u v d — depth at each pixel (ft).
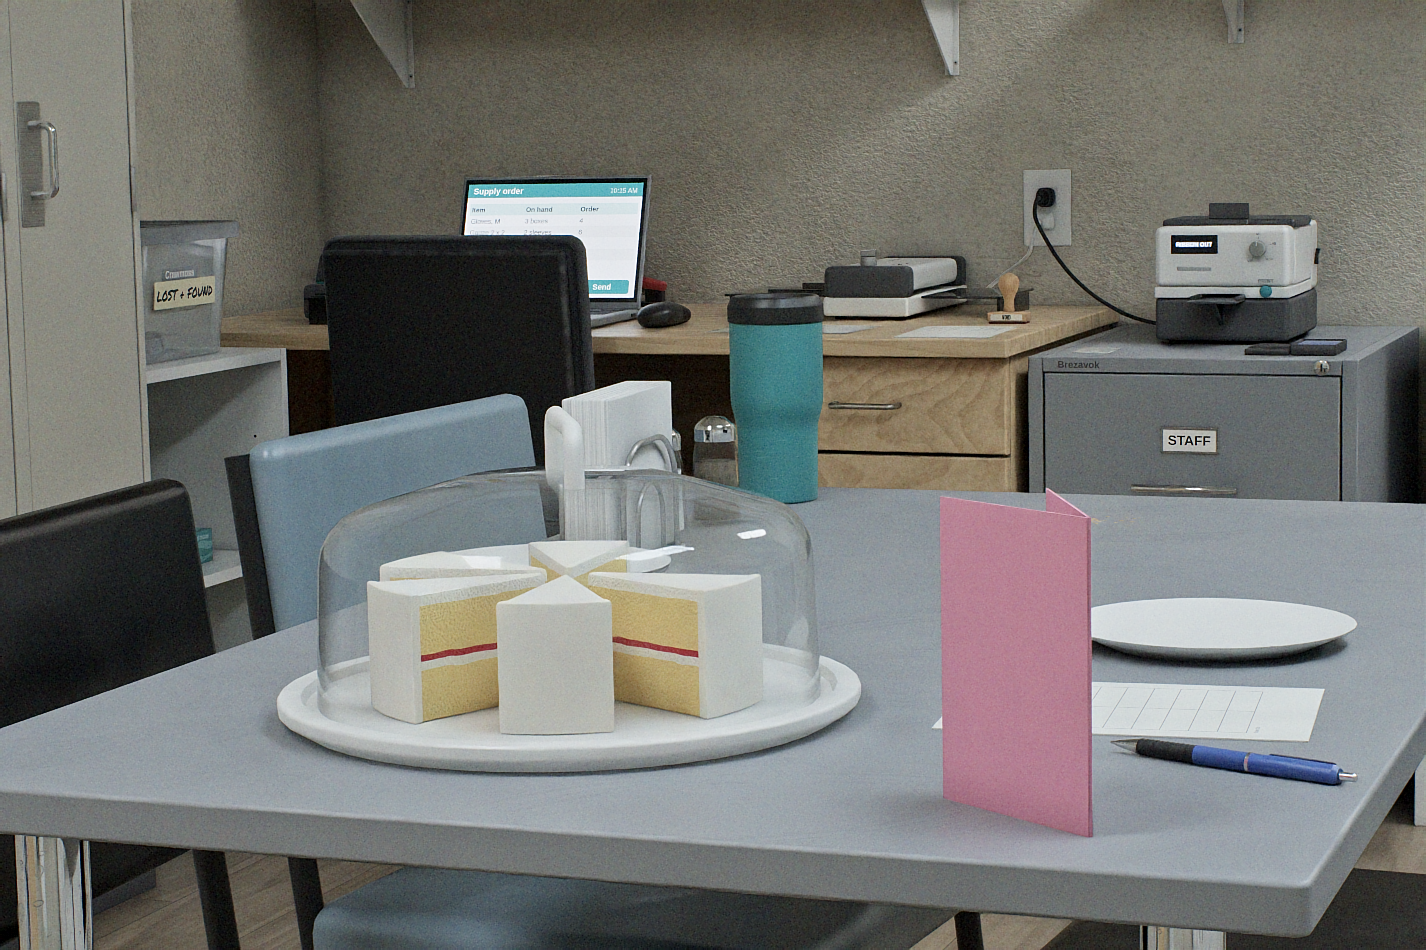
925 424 14.095
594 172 16.899
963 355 13.851
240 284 16.666
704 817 4.641
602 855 4.566
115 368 13.191
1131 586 6.752
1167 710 5.360
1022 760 4.572
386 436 7.833
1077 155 15.889
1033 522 4.504
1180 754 4.942
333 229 17.537
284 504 7.385
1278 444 13.638
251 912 13.254
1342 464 13.545
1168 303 14.490
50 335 12.708
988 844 4.436
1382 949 6.891
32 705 5.984
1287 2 15.399
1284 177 15.511
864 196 16.342
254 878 13.844
